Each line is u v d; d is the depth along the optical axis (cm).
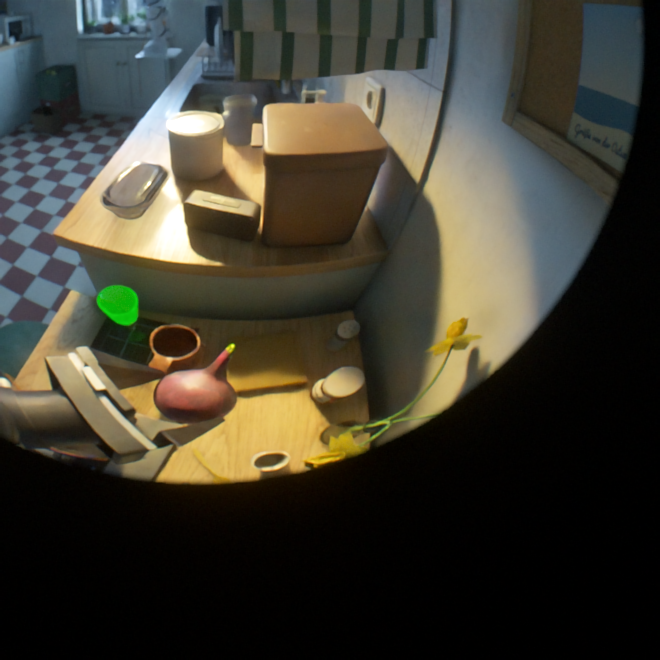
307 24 26.5
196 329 35.4
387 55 29.1
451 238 20.0
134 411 5.4
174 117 72.1
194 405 8.3
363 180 35.6
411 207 32.1
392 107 44.0
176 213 52.4
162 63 253.9
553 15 10.0
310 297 38.3
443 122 28.8
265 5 26.7
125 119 313.3
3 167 196.1
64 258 116.6
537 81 12.1
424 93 33.8
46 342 26.3
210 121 69.2
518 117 13.9
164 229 47.6
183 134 62.4
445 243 20.7
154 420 12.5
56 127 270.2
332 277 36.8
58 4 312.8
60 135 267.1
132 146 80.6
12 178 183.6
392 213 36.6
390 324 22.8
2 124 246.3
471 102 23.2
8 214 142.0
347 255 35.7
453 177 24.0
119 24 318.5
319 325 32.4
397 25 25.2
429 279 20.3
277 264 37.1
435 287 18.1
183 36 297.8
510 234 10.3
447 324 11.2
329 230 38.4
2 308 69.4
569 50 8.0
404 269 27.5
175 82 142.1
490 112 19.4
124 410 5.3
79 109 321.5
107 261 42.6
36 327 43.7
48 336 28.0
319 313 39.2
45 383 15.9
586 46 5.8
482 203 16.8
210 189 60.5
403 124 39.2
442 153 27.7
